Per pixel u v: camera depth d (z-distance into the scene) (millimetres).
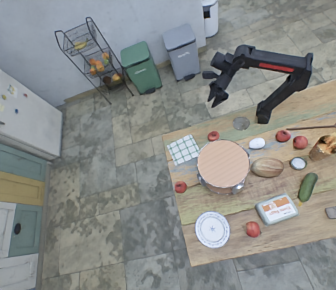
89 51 2176
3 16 1721
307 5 2325
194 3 1953
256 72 2134
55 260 1877
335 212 770
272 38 2265
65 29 1921
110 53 2143
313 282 1318
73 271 1787
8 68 2159
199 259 897
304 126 1014
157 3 1883
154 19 2012
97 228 1895
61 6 1744
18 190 1855
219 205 969
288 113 1066
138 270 1643
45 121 2287
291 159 967
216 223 934
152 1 1859
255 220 900
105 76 2381
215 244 893
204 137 1144
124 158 2142
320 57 1997
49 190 2241
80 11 1809
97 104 2610
